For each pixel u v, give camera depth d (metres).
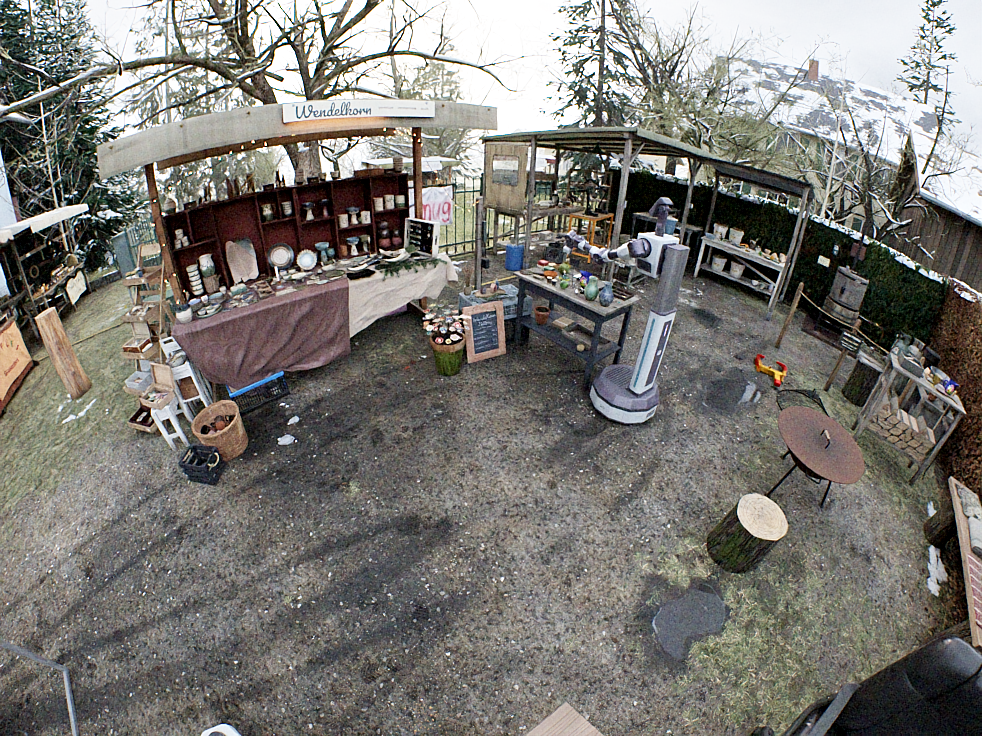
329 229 3.135
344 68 4.991
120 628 0.884
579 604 1.452
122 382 2.636
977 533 0.671
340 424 2.476
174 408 2.018
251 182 2.390
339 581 1.497
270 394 2.696
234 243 2.585
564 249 2.586
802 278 4.764
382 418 2.560
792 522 1.688
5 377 1.859
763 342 3.798
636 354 3.442
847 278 3.502
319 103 1.555
